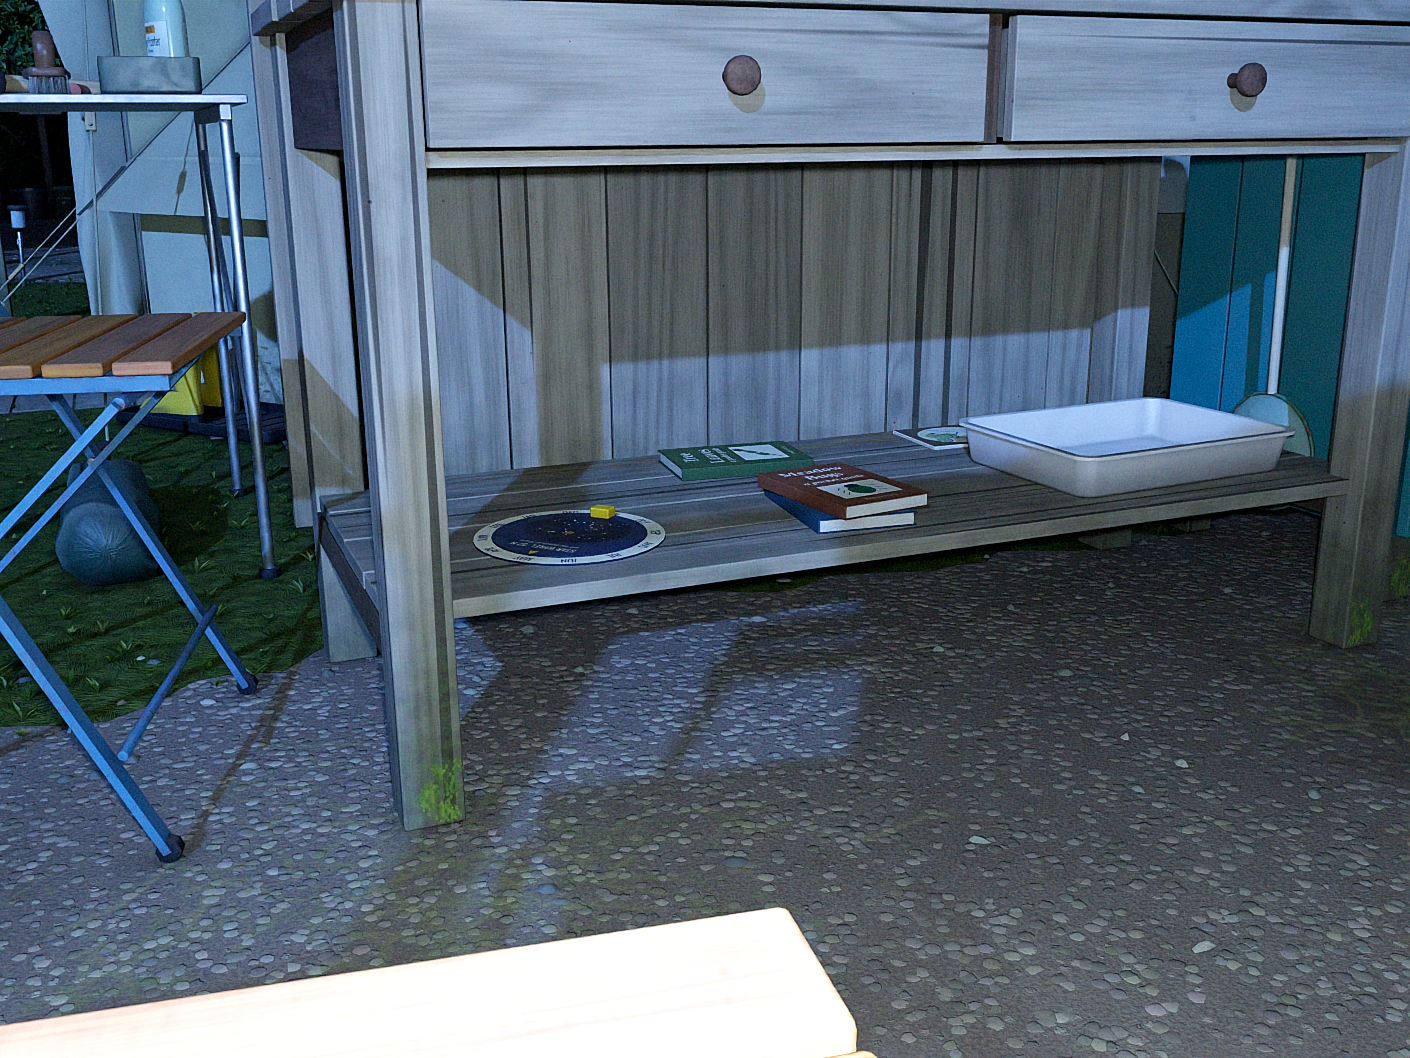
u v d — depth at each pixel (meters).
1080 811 1.349
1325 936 1.136
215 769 1.455
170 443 3.020
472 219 1.753
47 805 1.379
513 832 1.318
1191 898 1.194
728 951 0.318
